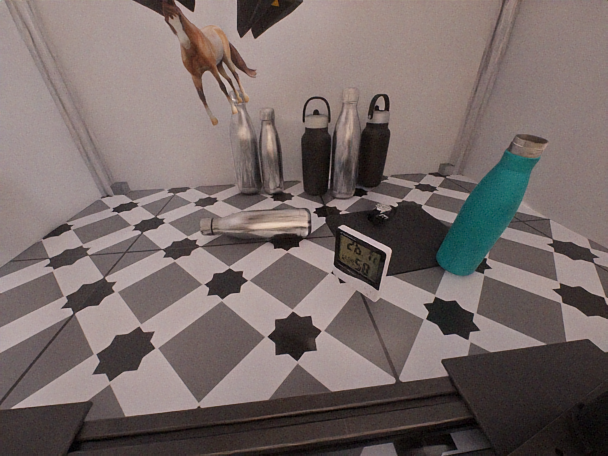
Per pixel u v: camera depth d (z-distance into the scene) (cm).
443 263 45.2
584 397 22.3
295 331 35.5
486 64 71.8
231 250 53.0
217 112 74.0
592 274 43.9
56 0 56.8
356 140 64.1
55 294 42.8
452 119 82.7
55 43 61.1
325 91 74.0
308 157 69.3
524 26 63.4
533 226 58.5
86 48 62.4
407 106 78.9
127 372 30.9
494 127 75.2
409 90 76.3
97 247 55.1
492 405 22.9
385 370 30.5
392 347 33.1
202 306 39.9
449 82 76.2
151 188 84.7
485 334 34.3
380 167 76.8
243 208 70.3
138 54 64.3
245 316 38.0
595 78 50.0
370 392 24.8
